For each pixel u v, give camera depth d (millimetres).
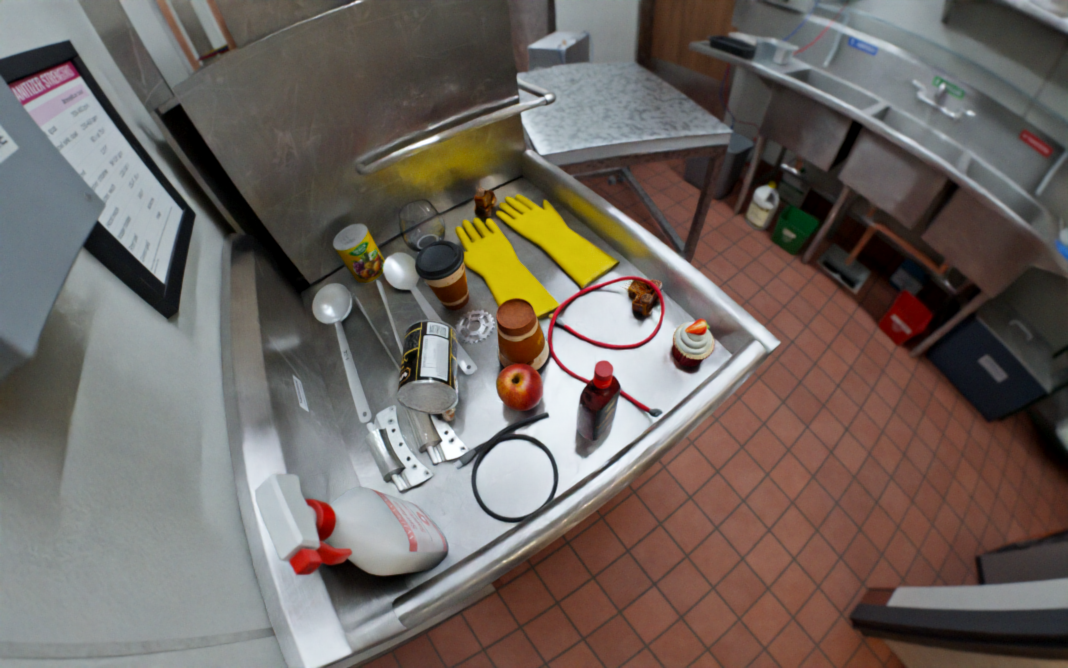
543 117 1234
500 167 819
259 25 395
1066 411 821
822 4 1215
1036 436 993
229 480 282
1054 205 712
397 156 618
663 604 994
